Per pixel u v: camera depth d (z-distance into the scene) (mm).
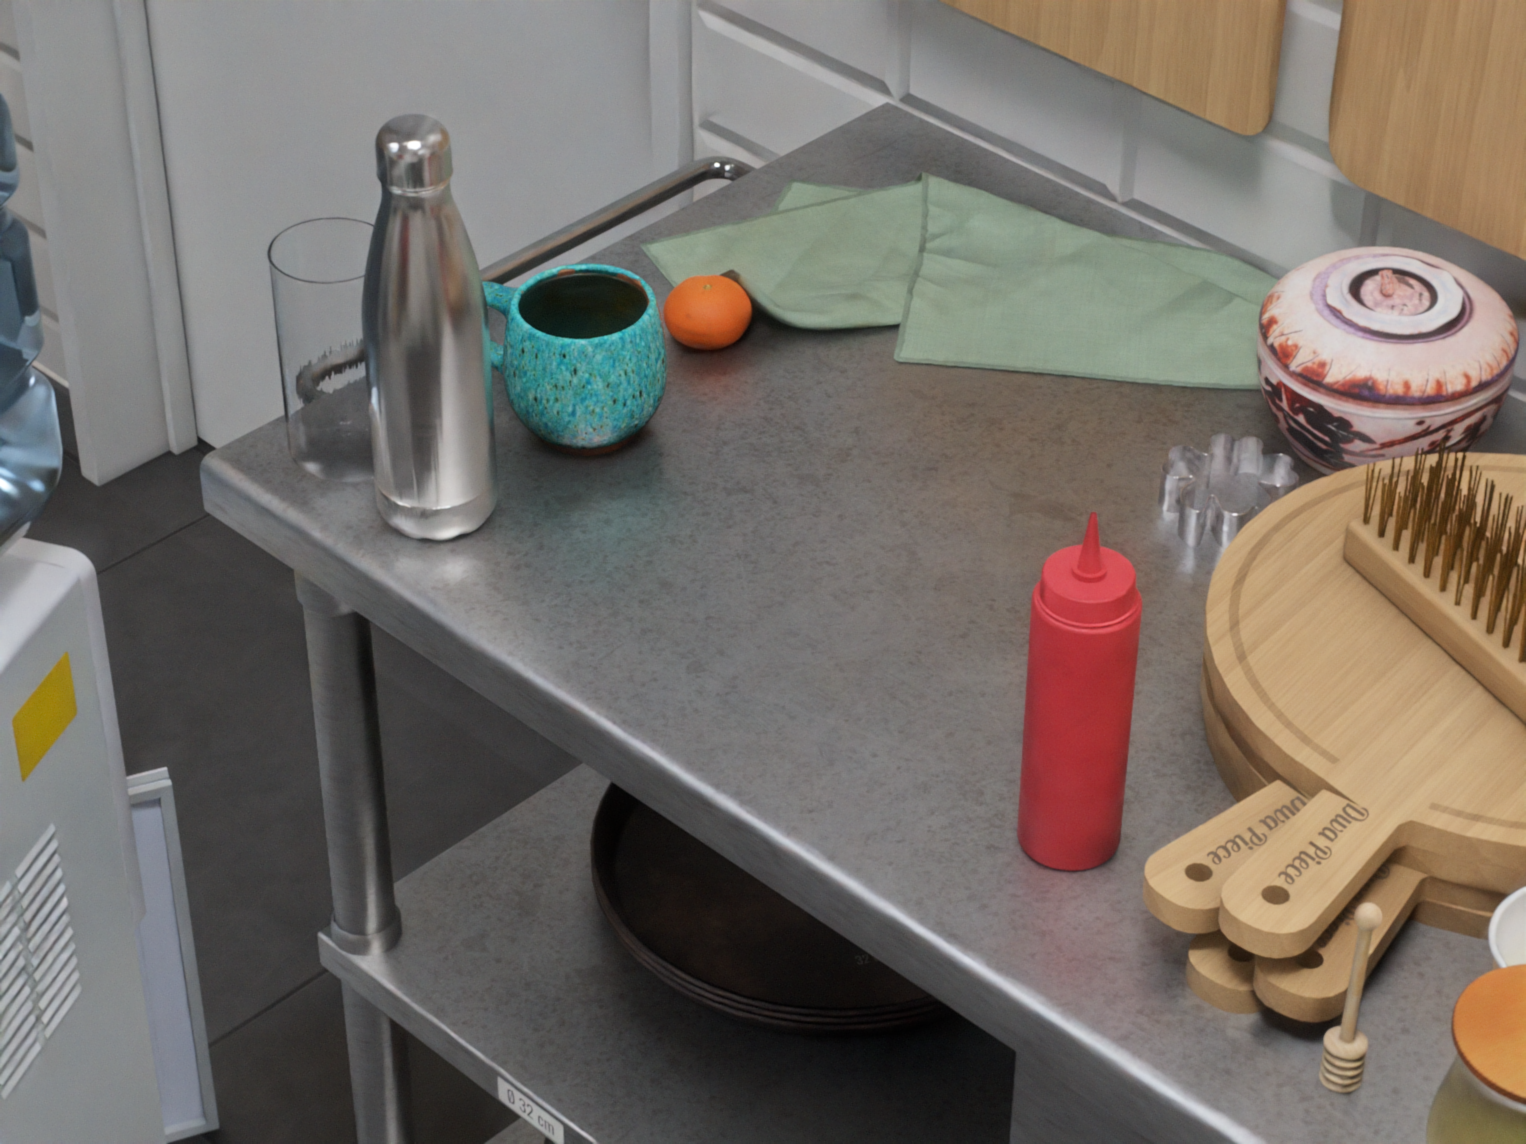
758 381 2014
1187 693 1778
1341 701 1672
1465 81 1896
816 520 1901
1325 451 1908
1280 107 2060
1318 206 2074
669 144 2491
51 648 2121
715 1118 2045
